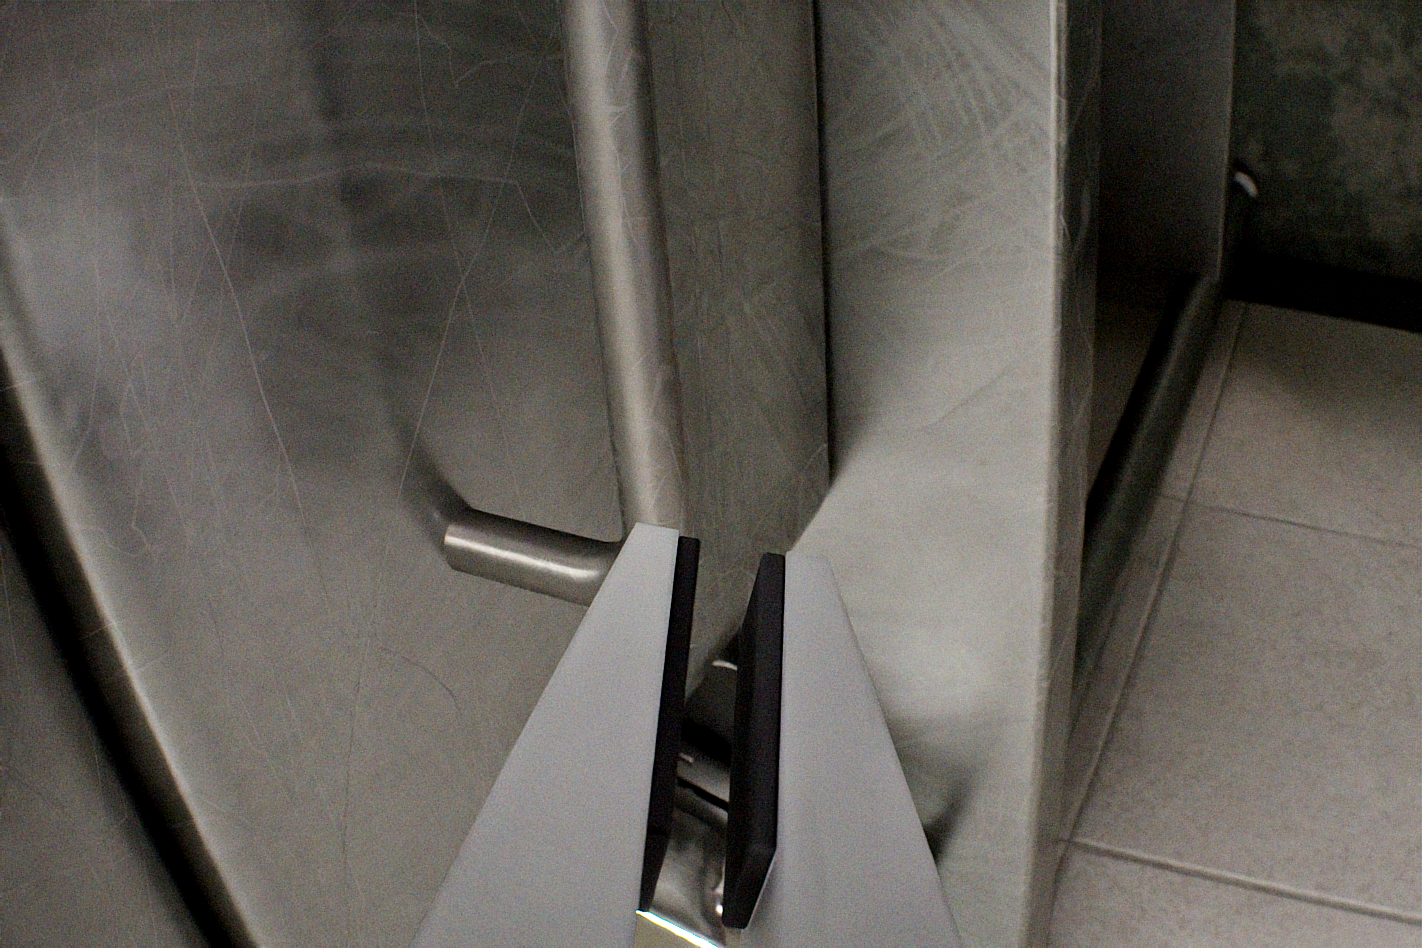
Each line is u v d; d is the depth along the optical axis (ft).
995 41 0.925
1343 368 3.253
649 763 0.314
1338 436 3.013
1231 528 2.768
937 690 1.325
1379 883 2.012
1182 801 2.197
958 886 1.488
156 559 0.494
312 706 0.607
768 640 0.364
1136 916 2.021
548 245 0.707
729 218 0.901
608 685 0.331
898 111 0.989
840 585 1.296
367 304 0.582
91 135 0.414
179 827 0.562
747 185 0.914
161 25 0.428
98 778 0.489
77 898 0.481
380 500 0.624
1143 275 3.153
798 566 0.387
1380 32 3.249
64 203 0.411
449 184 0.615
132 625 0.498
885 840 0.311
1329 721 2.307
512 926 0.268
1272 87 3.478
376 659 0.647
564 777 0.304
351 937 0.669
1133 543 2.361
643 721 0.324
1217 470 2.936
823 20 0.968
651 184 0.520
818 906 0.291
